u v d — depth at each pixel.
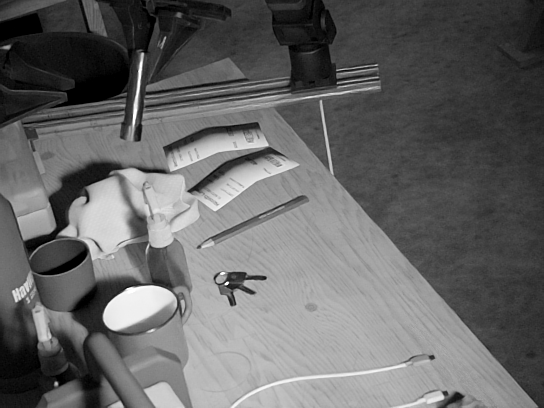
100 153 2.094
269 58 3.956
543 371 2.727
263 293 1.750
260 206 1.910
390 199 3.289
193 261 1.830
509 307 2.900
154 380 1.317
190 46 4.095
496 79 3.660
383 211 3.253
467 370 1.574
